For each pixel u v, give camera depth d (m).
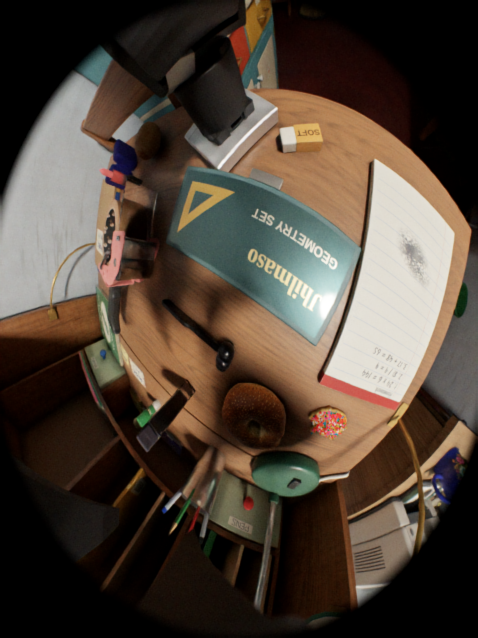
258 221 0.093
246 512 0.165
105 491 0.122
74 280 0.238
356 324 0.092
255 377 0.149
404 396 0.079
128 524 0.101
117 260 0.115
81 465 0.122
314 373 0.123
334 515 0.098
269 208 0.088
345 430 0.120
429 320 0.051
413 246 0.051
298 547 0.102
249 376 0.152
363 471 0.213
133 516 0.121
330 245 0.078
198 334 0.148
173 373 0.207
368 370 0.093
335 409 0.118
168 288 0.169
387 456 0.161
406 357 0.071
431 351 0.055
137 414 0.360
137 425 0.270
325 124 0.061
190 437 0.250
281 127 0.078
